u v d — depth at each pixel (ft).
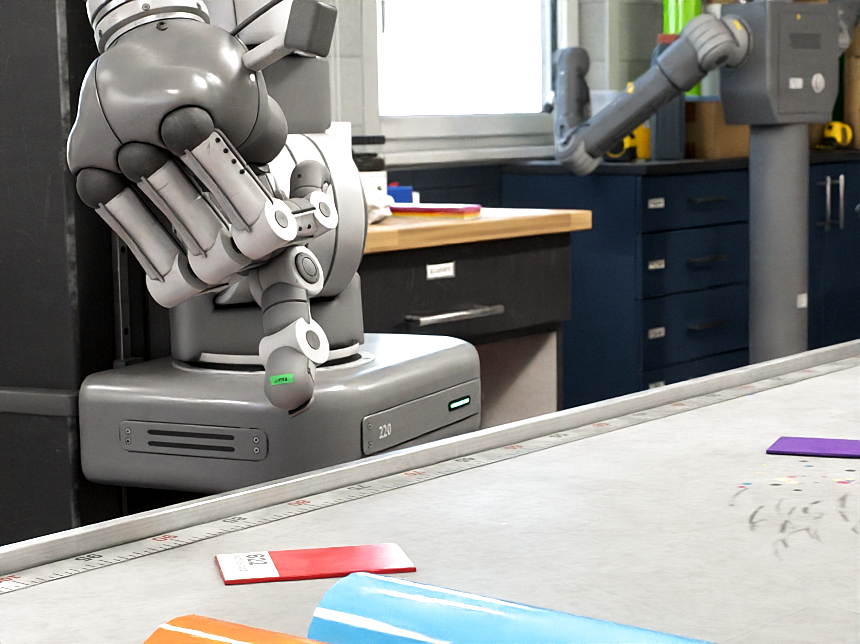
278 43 2.911
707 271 17.171
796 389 4.513
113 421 4.133
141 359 4.390
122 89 2.863
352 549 2.910
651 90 14.976
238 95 2.915
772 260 15.293
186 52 2.924
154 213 2.973
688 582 2.702
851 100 20.138
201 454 4.034
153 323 4.483
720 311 17.406
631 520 3.114
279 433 3.965
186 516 3.110
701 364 17.188
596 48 18.467
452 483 3.450
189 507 3.114
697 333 17.096
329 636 2.044
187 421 4.046
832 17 15.343
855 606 2.559
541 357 9.815
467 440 3.713
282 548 2.960
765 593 2.634
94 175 2.924
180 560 2.893
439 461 3.645
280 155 4.174
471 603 1.987
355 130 15.523
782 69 14.933
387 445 4.139
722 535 2.994
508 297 9.279
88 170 2.932
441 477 3.509
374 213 8.755
